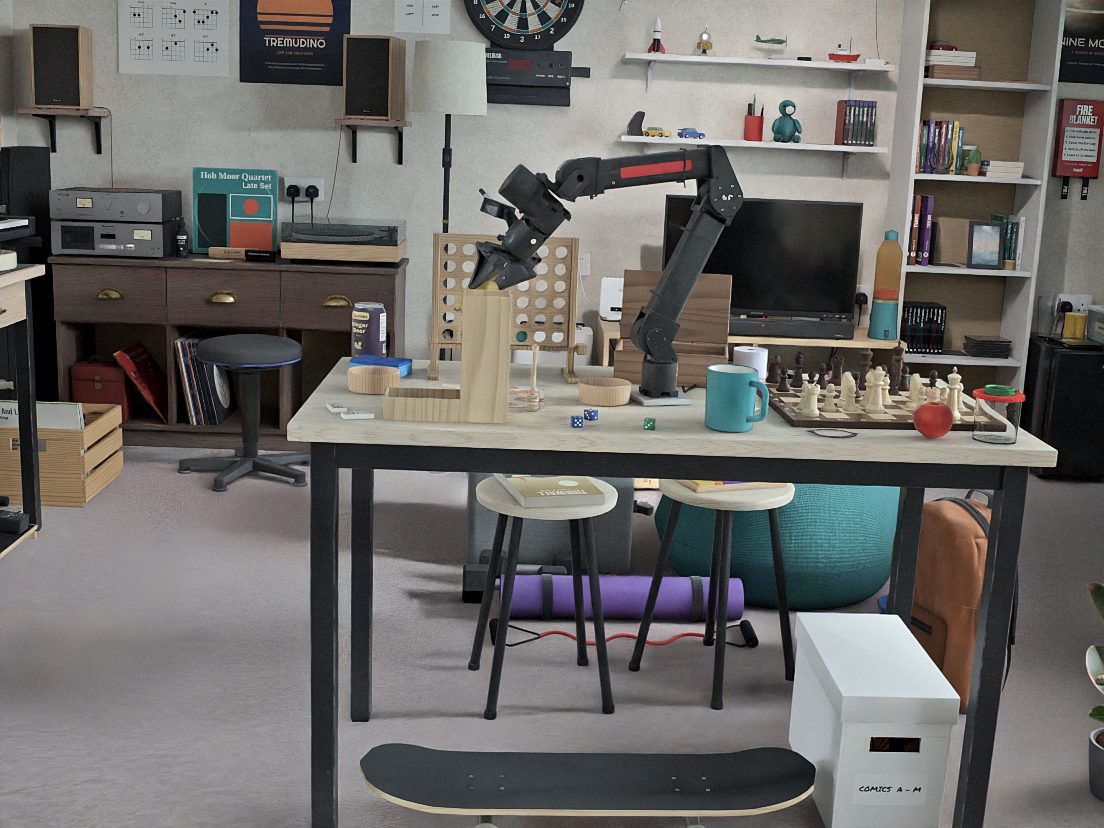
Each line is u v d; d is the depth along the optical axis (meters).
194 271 4.629
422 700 2.774
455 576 3.552
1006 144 4.986
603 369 2.544
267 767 2.452
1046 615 3.430
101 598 3.274
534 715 2.725
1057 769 2.568
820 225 4.751
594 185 2.134
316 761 2.132
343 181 4.994
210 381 4.777
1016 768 2.567
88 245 4.610
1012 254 4.949
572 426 2.033
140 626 3.105
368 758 2.255
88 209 4.579
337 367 2.450
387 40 4.639
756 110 4.970
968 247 4.872
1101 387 4.720
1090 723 2.783
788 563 3.284
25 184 4.612
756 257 4.772
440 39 4.888
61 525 3.838
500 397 2.033
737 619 3.283
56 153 4.946
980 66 4.921
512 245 2.162
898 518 2.616
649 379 2.233
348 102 4.702
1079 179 5.051
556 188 2.132
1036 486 4.762
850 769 2.252
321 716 2.115
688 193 5.032
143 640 3.022
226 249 4.769
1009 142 4.985
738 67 4.934
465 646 3.074
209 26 4.855
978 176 4.803
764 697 2.857
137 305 4.651
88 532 3.786
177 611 3.211
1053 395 4.724
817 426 2.101
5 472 3.991
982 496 4.590
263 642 3.044
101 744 2.510
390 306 4.672
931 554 2.807
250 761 2.472
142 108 4.918
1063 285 5.140
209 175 4.757
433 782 2.241
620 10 4.880
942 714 2.227
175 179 4.978
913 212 4.856
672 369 2.230
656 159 2.146
